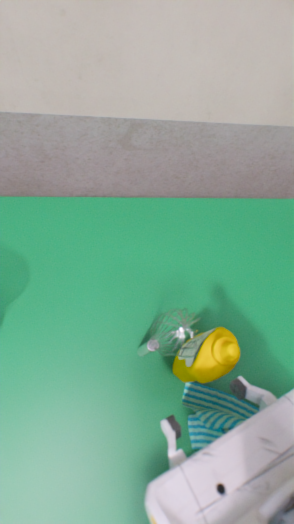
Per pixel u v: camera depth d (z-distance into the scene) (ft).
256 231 2.296
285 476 0.766
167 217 2.200
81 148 2.205
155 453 1.590
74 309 1.813
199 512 0.707
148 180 2.684
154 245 2.087
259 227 2.317
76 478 1.486
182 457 0.840
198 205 2.295
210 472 0.780
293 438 0.840
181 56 1.646
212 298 2.007
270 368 1.887
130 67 1.668
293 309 2.085
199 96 1.908
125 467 1.541
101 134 2.102
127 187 2.744
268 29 1.569
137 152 2.322
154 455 1.585
